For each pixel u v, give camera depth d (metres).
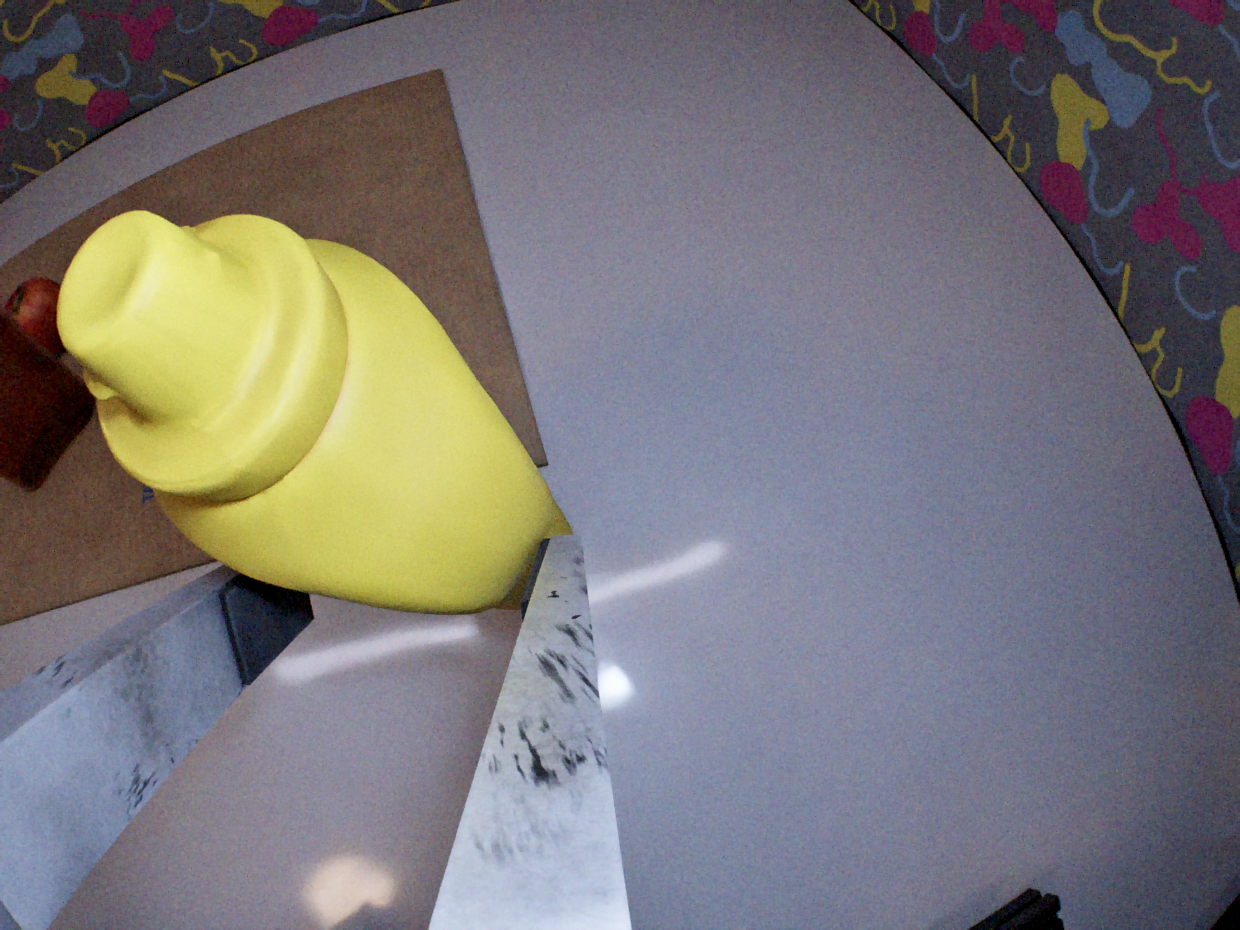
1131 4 0.248
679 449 0.335
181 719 0.079
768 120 0.447
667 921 0.243
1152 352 0.367
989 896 0.241
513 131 0.430
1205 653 0.291
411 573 0.096
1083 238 0.408
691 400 0.347
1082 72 0.330
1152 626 0.300
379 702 0.279
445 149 0.416
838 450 0.339
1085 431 0.352
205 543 0.085
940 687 0.289
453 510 0.097
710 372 0.354
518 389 0.341
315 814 0.253
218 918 0.221
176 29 0.406
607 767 0.052
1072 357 0.375
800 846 0.258
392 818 0.257
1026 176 0.444
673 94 0.455
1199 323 0.311
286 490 0.080
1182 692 0.281
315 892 0.236
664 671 0.291
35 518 0.295
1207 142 0.248
